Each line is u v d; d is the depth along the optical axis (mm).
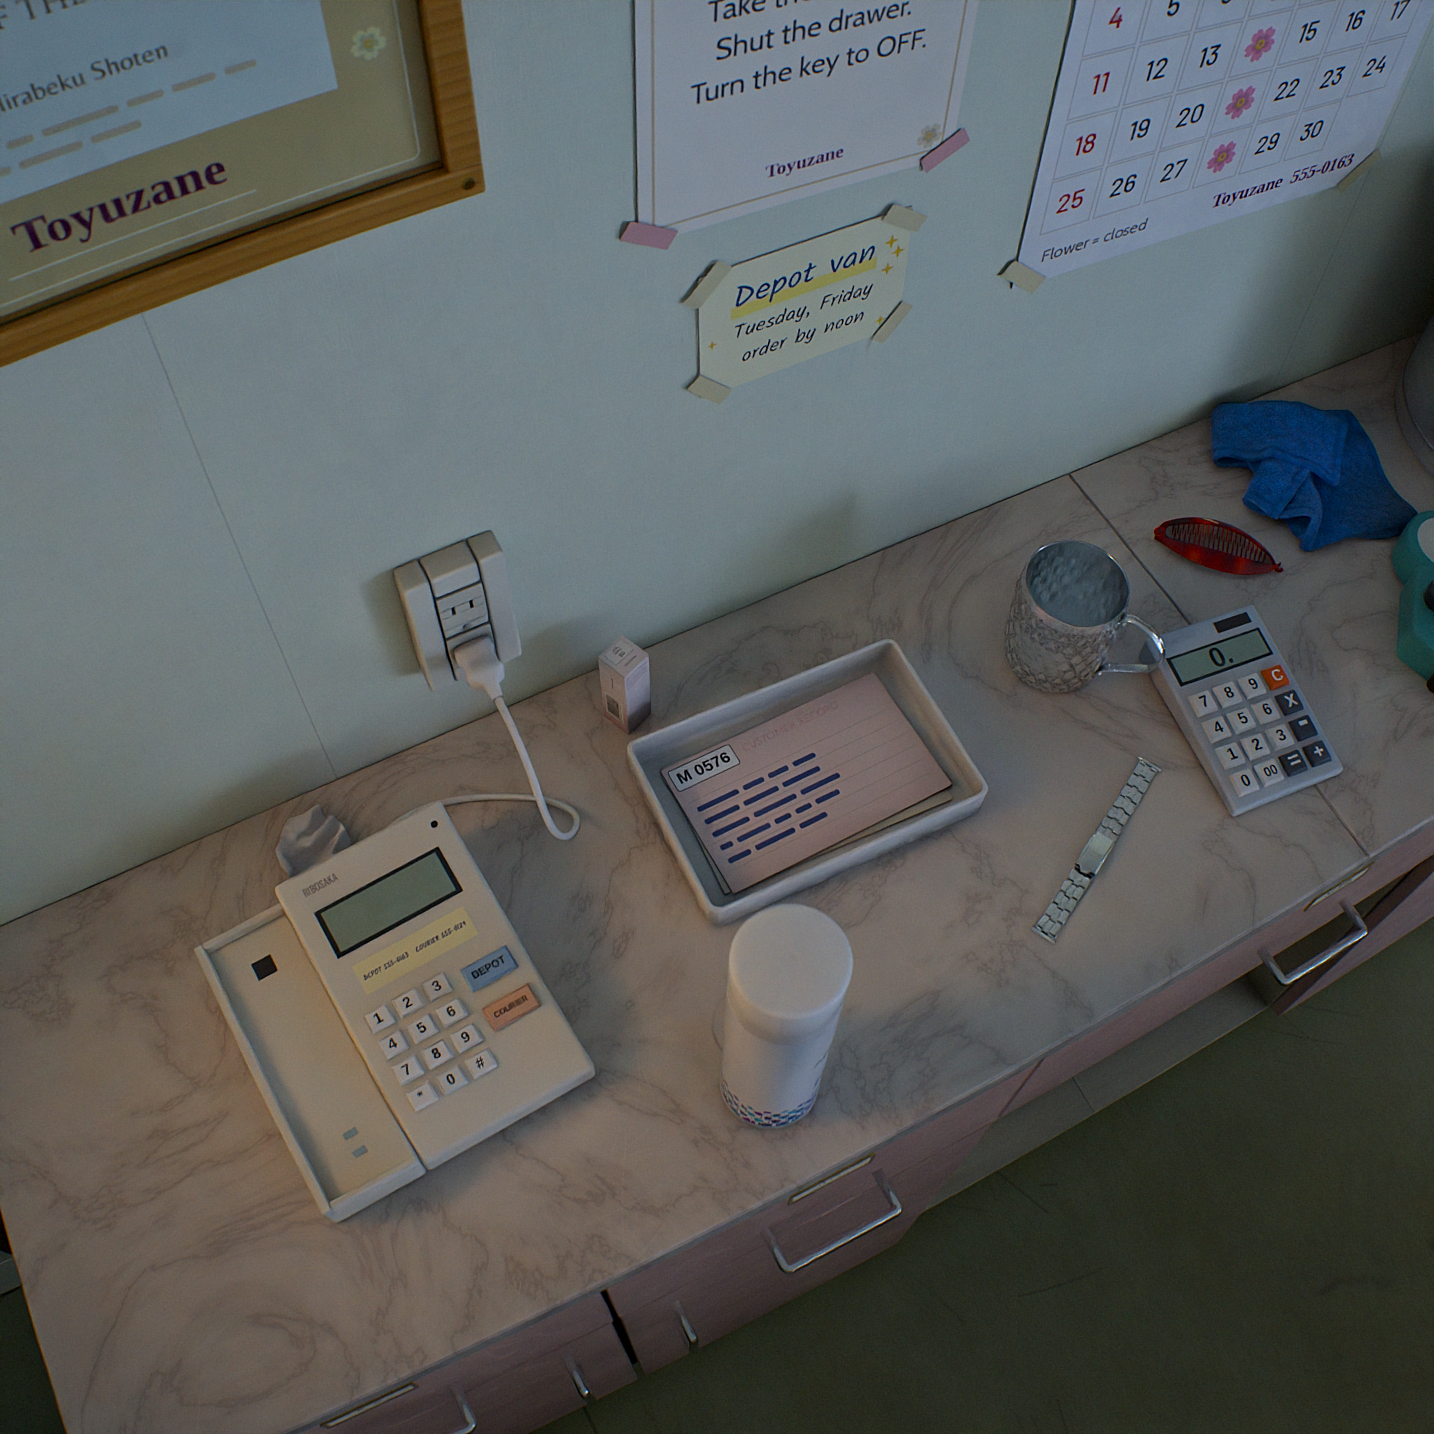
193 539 773
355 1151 865
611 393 851
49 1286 839
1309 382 1276
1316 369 1280
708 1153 901
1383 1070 1839
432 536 876
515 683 1056
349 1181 855
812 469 1019
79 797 903
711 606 1103
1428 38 935
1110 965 972
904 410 1014
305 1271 852
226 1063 923
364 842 941
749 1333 1662
